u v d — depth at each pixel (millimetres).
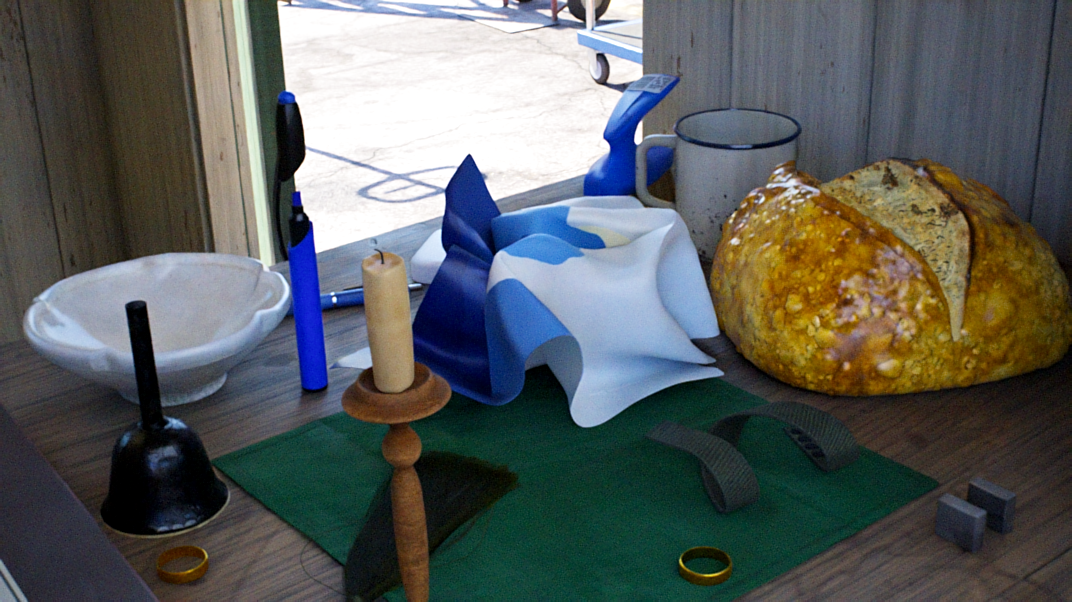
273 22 2064
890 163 894
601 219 850
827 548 688
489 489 736
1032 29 964
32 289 2300
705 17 1197
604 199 933
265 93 2100
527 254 812
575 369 785
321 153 4199
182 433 722
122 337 871
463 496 726
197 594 669
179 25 1994
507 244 866
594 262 819
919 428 789
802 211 838
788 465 756
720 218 990
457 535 705
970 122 1022
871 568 673
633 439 785
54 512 691
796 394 829
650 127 1287
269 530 716
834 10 1090
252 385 859
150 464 709
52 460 785
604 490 739
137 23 2093
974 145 1025
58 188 2276
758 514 715
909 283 805
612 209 932
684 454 769
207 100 2041
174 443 715
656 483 744
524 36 5383
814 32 1111
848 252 814
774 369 831
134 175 2259
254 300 870
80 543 666
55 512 691
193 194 2103
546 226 852
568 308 811
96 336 860
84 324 863
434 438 792
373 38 5422
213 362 794
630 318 809
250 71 2153
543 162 4069
